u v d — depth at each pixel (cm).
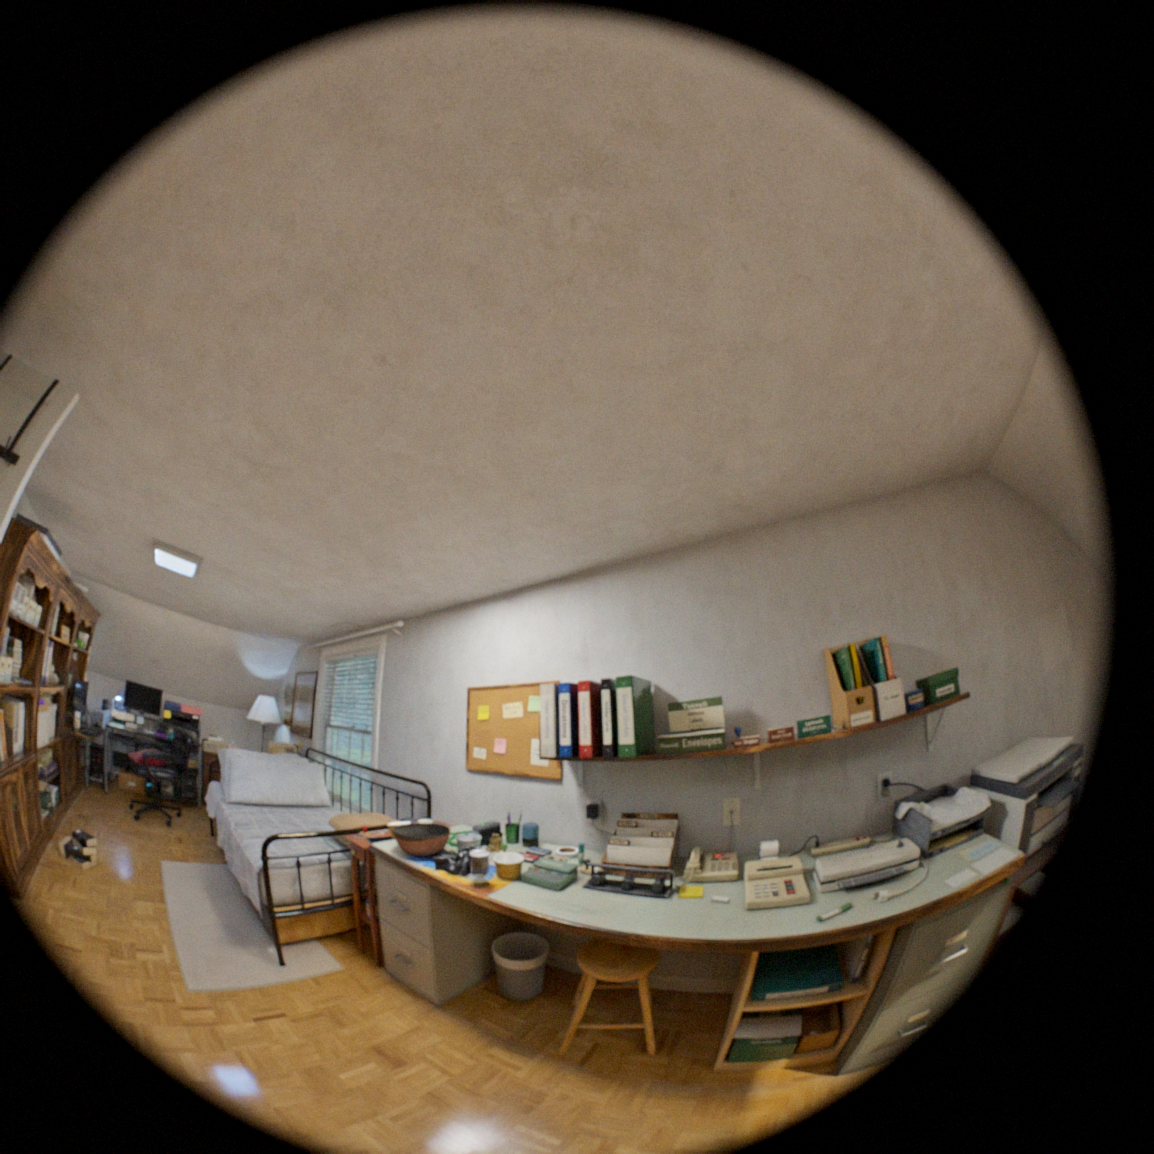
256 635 328.8
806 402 67.1
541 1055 47.4
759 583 123.7
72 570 143.0
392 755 219.3
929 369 37.1
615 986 76.5
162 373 48.0
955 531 67.3
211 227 21.4
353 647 288.1
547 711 131.7
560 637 172.9
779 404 70.5
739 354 59.6
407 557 161.3
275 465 94.0
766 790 97.4
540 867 101.9
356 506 120.6
